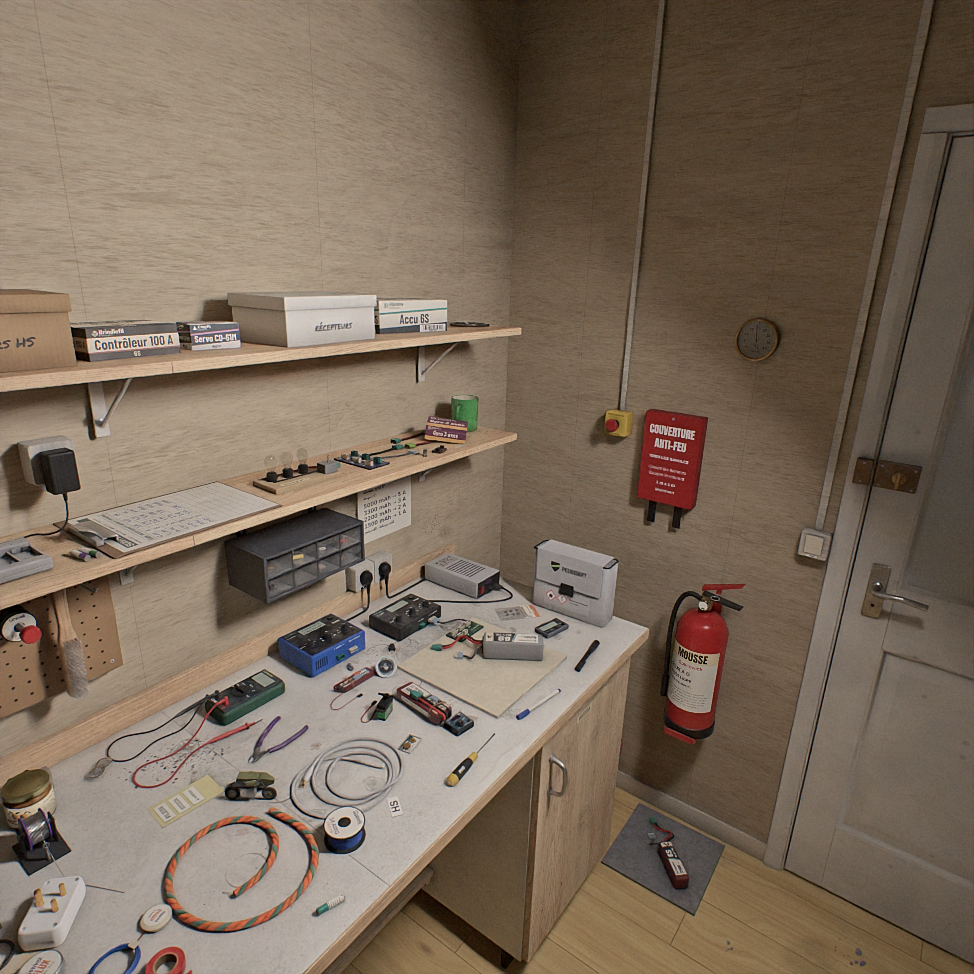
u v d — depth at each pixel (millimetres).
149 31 1137
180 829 1121
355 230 1586
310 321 1274
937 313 1493
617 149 1830
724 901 1961
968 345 1484
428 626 1772
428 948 1800
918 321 1518
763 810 2059
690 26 1648
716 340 1796
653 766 2270
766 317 1707
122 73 1118
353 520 1604
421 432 1854
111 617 1270
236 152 1307
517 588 1997
